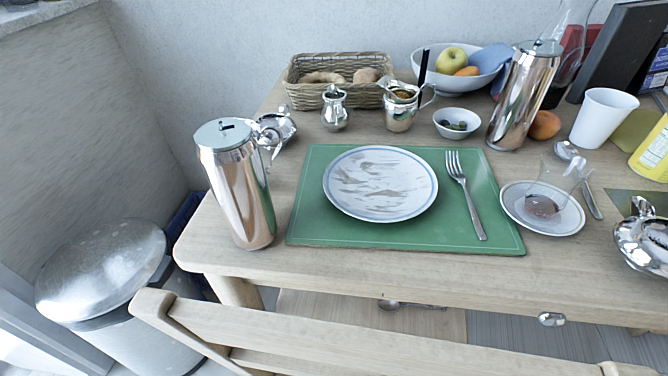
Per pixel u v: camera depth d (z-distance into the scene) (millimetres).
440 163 569
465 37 840
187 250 455
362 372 370
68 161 856
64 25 819
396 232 457
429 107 730
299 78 787
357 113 722
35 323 786
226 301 571
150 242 777
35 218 781
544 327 1076
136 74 1061
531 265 416
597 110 544
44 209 801
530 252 431
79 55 866
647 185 516
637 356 1000
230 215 390
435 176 516
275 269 426
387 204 492
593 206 483
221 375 1005
